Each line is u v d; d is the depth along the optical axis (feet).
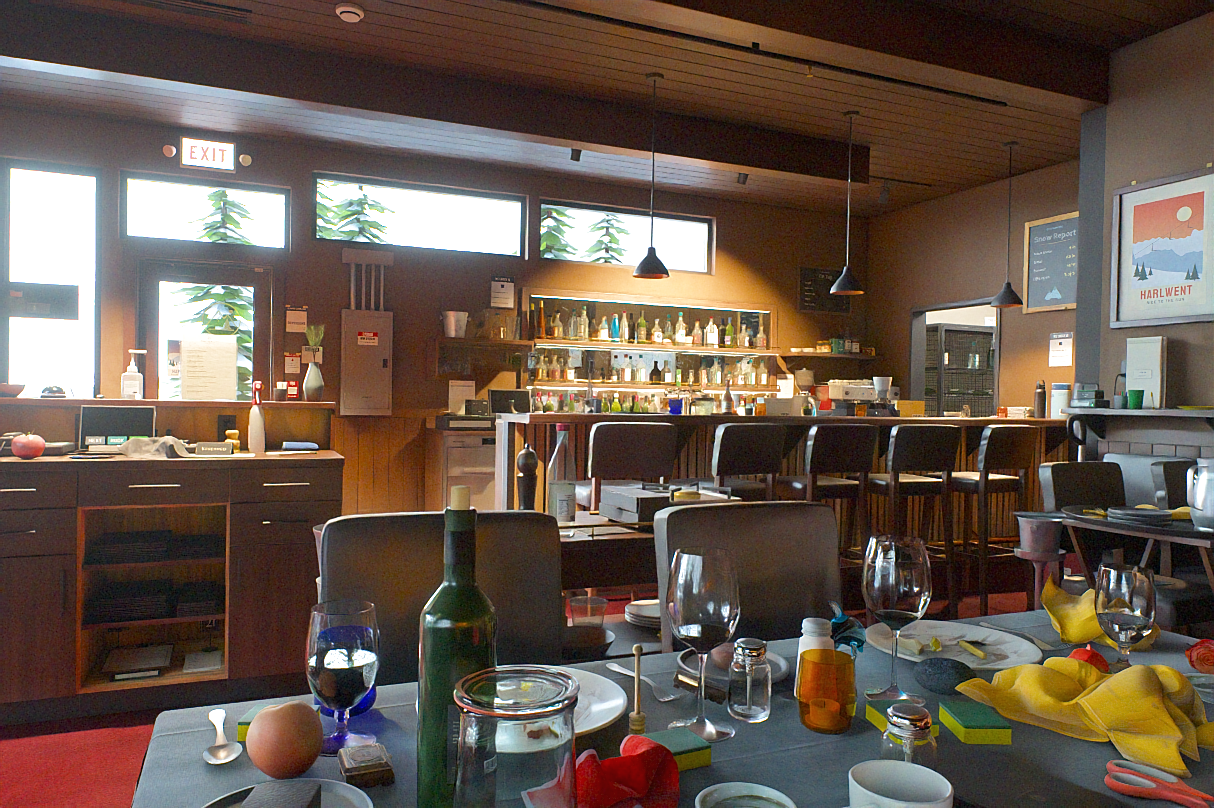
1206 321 13.237
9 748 8.879
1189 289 13.483
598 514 8.531
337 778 2.920
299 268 21.158
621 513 7.698
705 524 5.845
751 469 13.363
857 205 26.527
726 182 24.039
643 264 16.121
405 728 3.371
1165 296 13.833
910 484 14.891
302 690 10.738
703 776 2.987
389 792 2.824
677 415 15.520
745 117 18.537
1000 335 23.230
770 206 26.670
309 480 10.485
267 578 10.314
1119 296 14.563
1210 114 13.252
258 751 2.822
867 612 14.316
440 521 5.254
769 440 13.414
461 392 22.854
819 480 14.521
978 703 3.552
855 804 2.413
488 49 15.169
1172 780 2.965
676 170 22.885
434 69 16.139
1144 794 2.869
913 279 26.278
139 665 10.140
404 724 3.412
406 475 22.322
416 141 20.706
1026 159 21.293
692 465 16.974
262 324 21.375
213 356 11.513
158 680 9.931
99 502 9.592
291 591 10.427
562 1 13.290
